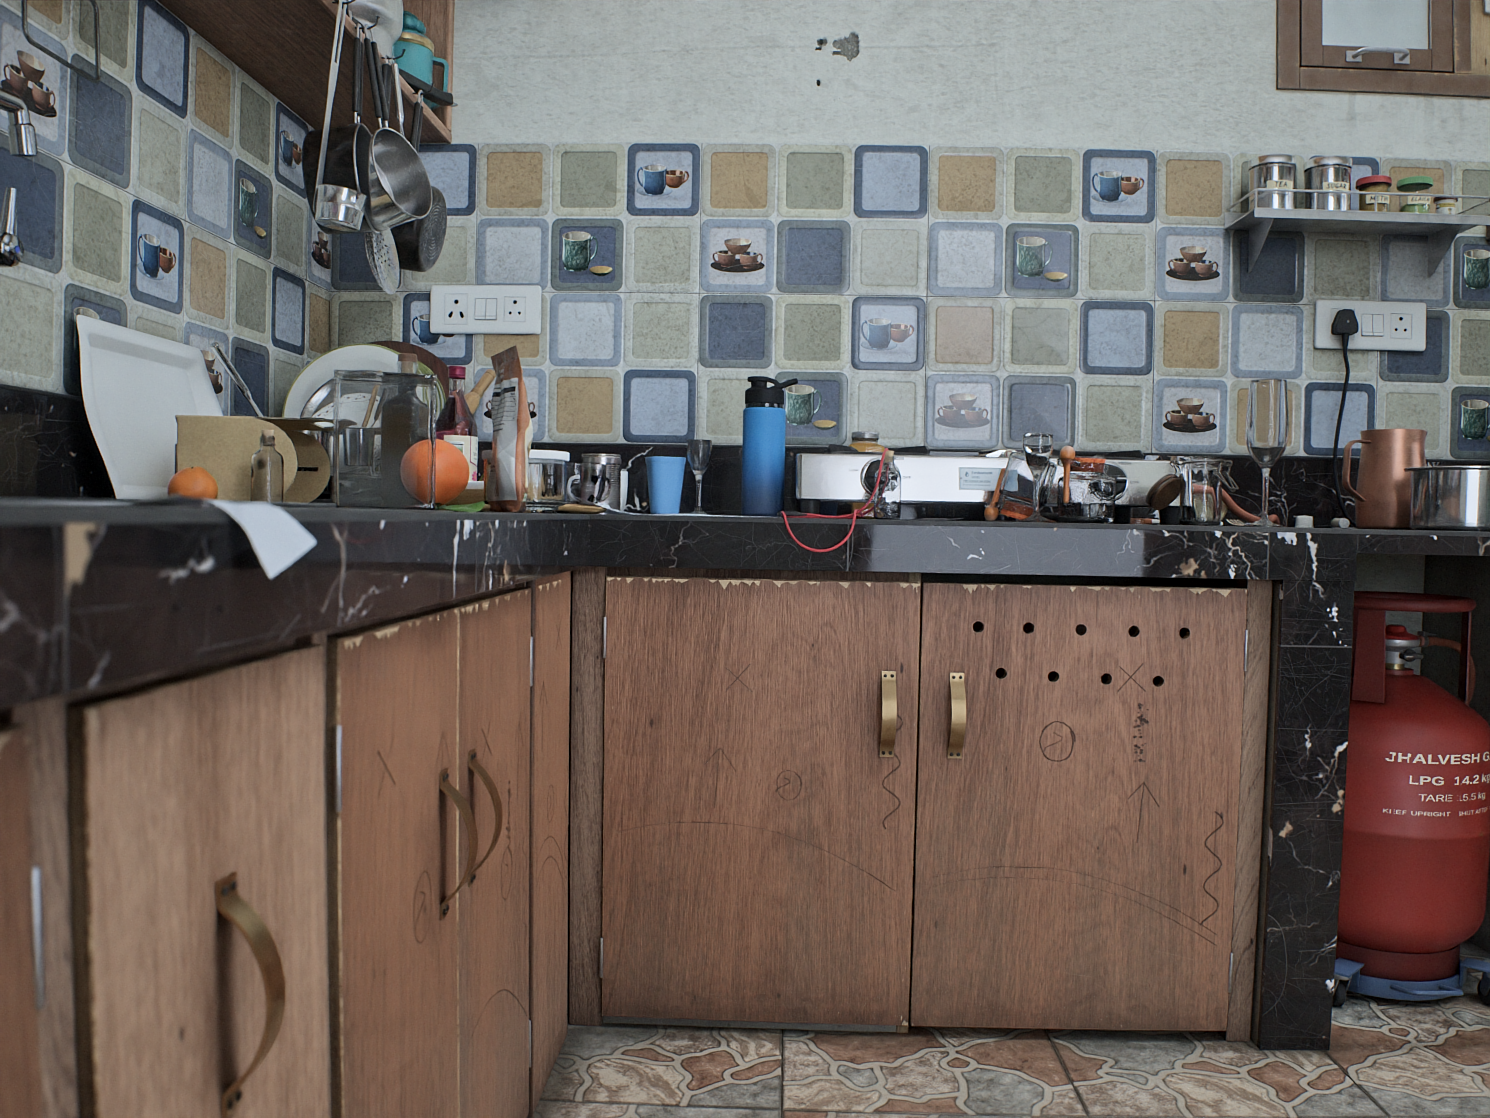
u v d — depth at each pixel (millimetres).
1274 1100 1483
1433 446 2246
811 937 1669
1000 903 1657
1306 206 2164
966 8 2254
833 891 1665
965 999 1664
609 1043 1639
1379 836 1757
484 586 1066
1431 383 2242
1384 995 1778
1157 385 2260
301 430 1829
